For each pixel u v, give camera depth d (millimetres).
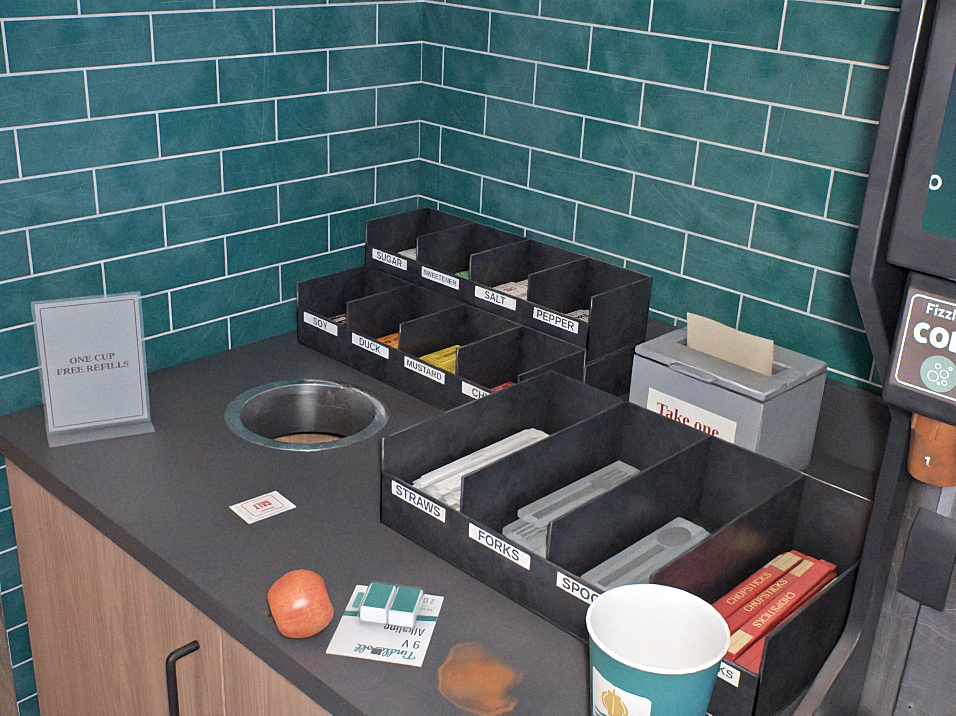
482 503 1179
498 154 1767
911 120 610
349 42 1712
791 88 1390
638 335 1590
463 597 1133
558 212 1710
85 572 1383
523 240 1703
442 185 1875
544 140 1693
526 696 997
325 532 1234
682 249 1567
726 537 1080
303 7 1630
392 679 1010
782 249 1457
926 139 598
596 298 1483
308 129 1706
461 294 1652
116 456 1372
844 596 1021
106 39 1425
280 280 1757
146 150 1515
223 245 1657
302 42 1648
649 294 1578
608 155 1616
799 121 1394
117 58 1444
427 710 974
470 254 1794
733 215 1495
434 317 1604
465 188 1838
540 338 1556
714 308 1555
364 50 1738
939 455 683
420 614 1101
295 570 1057
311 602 1028
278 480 1336
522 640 1072
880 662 867
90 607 1401
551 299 1604
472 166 1814
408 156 1877
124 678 1383
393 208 1889
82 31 1399
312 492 1313
